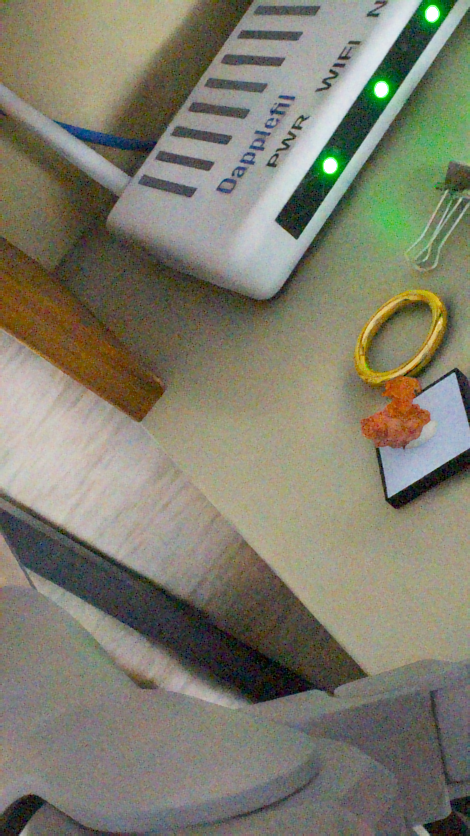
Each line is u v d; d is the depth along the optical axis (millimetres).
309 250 476
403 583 358
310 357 442
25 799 220
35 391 665
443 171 442
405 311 418
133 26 596
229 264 455
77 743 202
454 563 348
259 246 456
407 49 462
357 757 192
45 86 591
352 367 423
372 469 390
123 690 241
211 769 178
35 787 202
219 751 181
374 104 462
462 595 341
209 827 148
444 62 476
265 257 458
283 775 178
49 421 675
